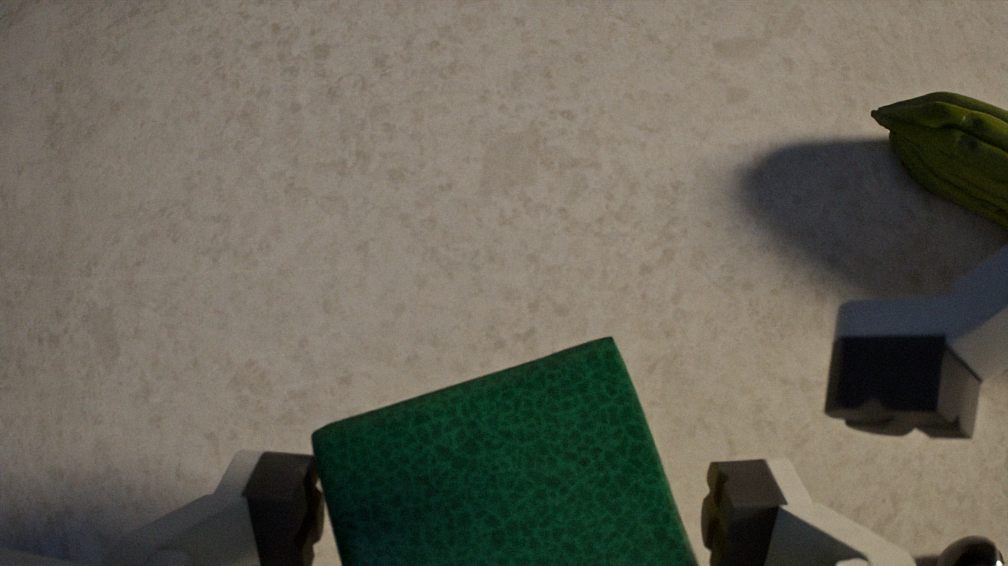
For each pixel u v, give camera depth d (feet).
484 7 0.773
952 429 0.282
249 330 0.698
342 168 0.734
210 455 0.669
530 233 0.707
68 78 0.787
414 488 0.419
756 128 0.723
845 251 0.687
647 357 0.673
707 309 0.681
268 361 0.689
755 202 0.704
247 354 0.692
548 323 0.685
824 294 0.678
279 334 0.695
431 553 0.403
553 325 0.684
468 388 0.442
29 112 0.779
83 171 0.753
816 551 0.369
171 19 0.796
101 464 0.671
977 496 0.618
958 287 0.267
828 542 0.360
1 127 0.778
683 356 0.671
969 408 0.287
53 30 0.808
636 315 0.683
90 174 0.751
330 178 0.732
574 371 0.443
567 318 0.685
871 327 0.294
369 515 0.414
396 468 0.424
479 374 0.677
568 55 0.753
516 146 0.730
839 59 0.739
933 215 0.691
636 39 0.754
